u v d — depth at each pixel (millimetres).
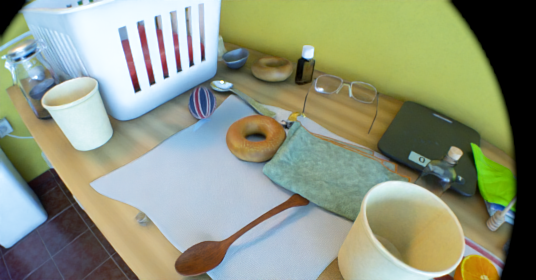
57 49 447
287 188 337
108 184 367
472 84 401
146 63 503
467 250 277
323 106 503
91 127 397
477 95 404
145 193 354
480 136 440
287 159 361
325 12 521
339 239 300
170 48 450
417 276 182
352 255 237
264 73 553
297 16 570
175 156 407
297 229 311
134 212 333
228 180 369
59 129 471
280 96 531
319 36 565
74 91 417
